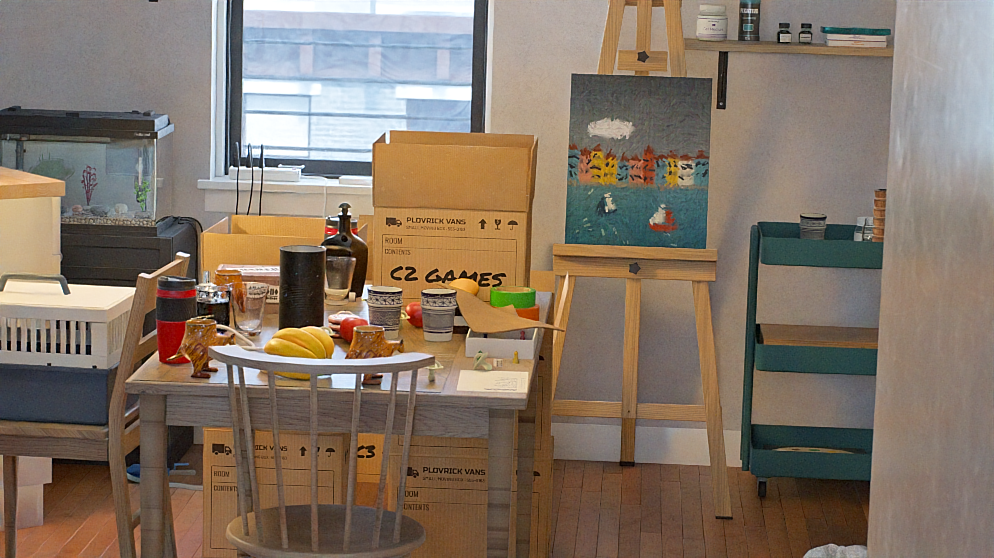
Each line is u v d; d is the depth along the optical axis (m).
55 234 6.721
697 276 7.131
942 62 3.180
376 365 4.823
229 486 6.514
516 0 7.584
